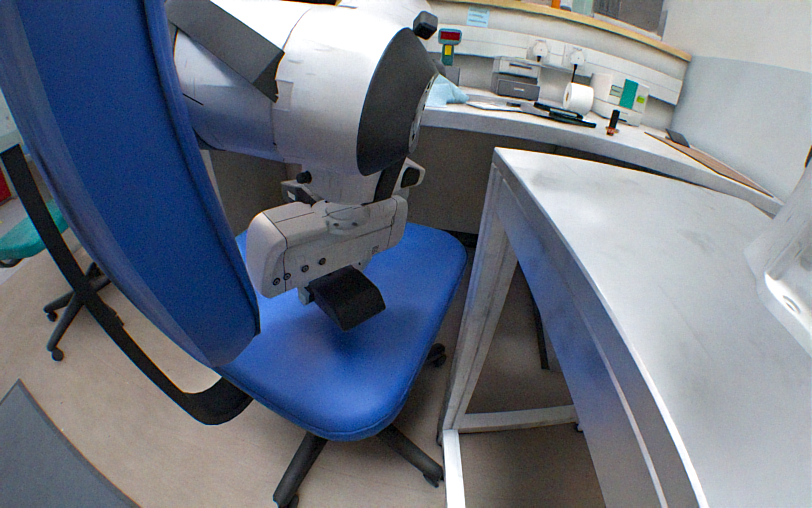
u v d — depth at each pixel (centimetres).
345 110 11.7
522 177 21.4
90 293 13.1
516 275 130.8
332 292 30.8
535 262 18.6
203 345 10.0
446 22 84.9
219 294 9.6
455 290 48.9
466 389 49.6
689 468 5.5
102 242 7.8
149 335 82.4
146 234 6.3
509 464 66.7
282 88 10.9
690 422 6.6
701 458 5.6
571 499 58.2
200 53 9.5
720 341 9.2
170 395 21.3
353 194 24.2
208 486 50.8
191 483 49.8
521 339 101.7
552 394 84.2
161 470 49.3
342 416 28.0
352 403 29.2
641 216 18.5
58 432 41.1
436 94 46.2
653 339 9.4
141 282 7.4
